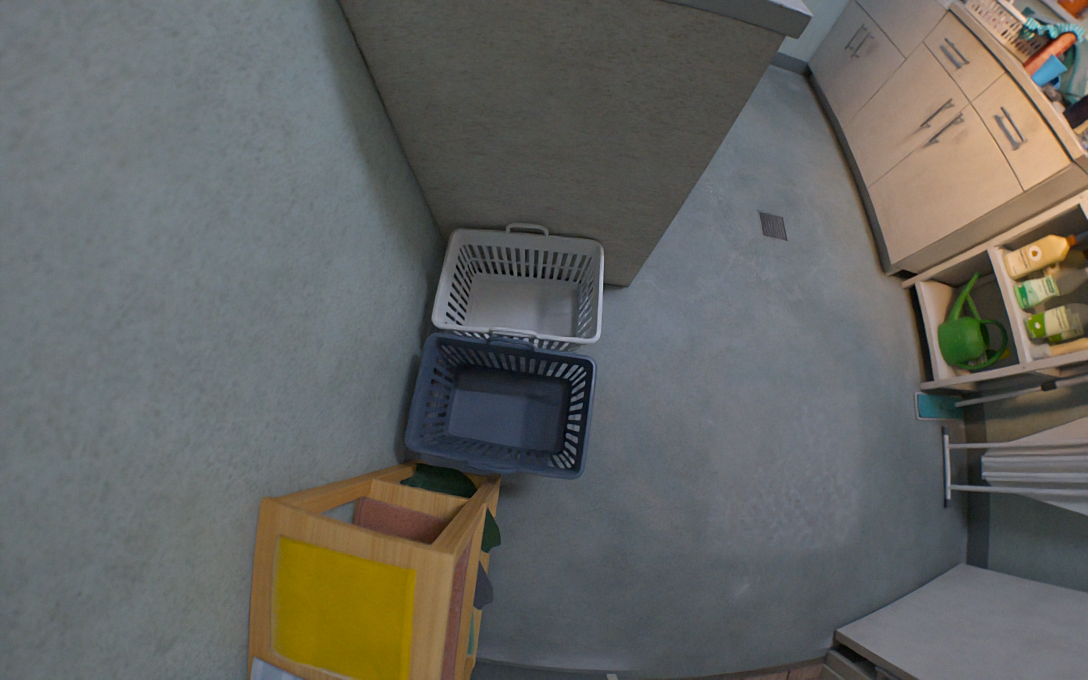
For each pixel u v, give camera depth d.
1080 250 0.485
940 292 1.031
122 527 0.160
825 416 0.979
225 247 0.270
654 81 0.411
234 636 0.257
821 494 0.898
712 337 1.067
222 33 0.193
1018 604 0.410
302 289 0.406
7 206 0.081
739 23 0.298
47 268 0.112
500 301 1.095
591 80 0.429
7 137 0.071
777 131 1.403
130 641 0.138
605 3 0.315
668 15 0.313
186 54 0.170
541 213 0.787
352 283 0.532
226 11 0.187
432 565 0.323
